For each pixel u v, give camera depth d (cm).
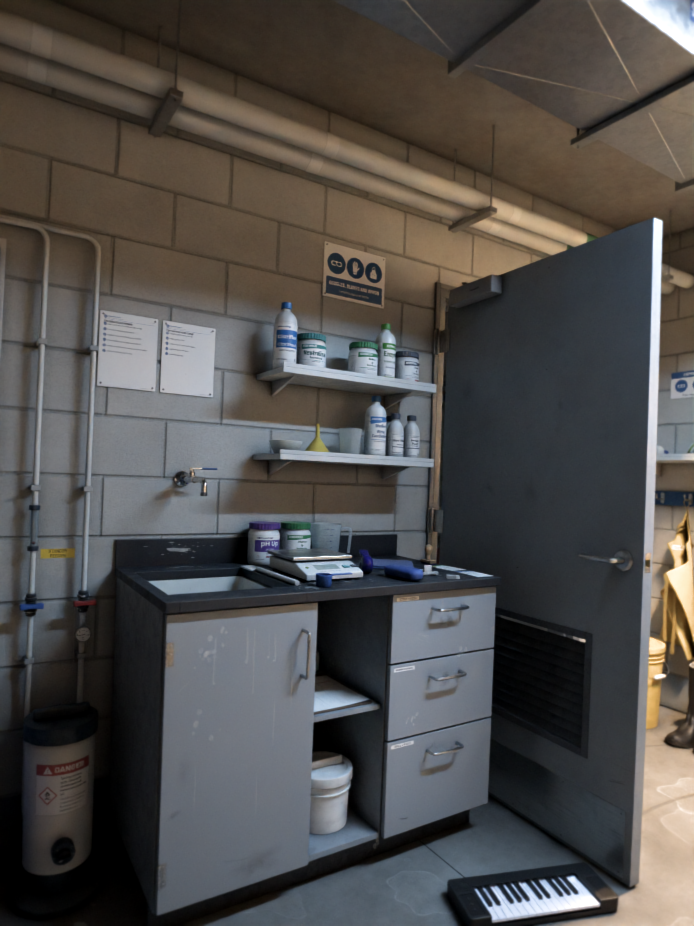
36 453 184.3
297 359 223.2
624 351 191.0
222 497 221.1
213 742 157.7
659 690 310.6
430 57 209.1
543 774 212.1
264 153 212.4
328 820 186.5
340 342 246.9
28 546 183.5
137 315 204.3
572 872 182.9
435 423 272.3
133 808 171.2
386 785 187.6
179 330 211.5
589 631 198.3
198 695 155.5
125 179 202.0
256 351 227.5
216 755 158.2
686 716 295.5
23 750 183.5
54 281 190.7
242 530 225.3
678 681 333.9
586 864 187.2
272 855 167.1
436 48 160.3
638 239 187.9
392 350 241.6
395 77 220.5
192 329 214.0
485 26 151.6
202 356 216.0
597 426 198.7
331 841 182.9
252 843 163.9
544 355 219.4
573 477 206.3
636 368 187.1
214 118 199.1
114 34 198.9
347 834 186.9
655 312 184.4
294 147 214.9
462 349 258.7
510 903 169.9
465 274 283.1
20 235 185.4
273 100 229.8
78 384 194.8
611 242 196.4
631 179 286.6
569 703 205.7
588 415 201.9
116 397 201.1
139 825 165.0
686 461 317.4
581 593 201.6
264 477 229.8
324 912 168.6
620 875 184.4
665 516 344.1
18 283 185.3
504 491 234.2
